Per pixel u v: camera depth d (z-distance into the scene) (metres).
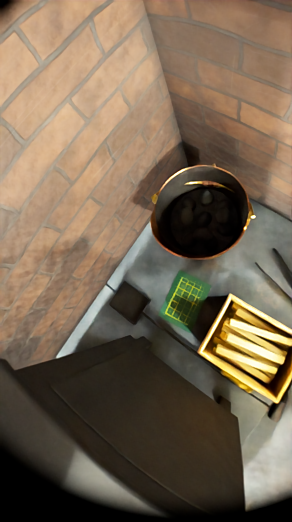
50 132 0.441
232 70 0.482
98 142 0.559
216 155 0.836
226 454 0.462
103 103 0.510
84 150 0.536
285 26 0.339
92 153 0.561
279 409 0.827
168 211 0.820
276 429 0.841
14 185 0.432
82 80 0.437
